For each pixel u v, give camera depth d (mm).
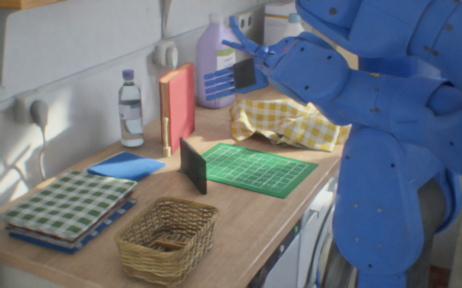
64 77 1482
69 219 1167
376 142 917
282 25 2312
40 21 1378
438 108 719
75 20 1487
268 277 1410
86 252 1159
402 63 906
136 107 1595
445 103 715
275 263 1426
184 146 1455
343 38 703
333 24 730
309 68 850
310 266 1785
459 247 2093
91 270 1103
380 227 959
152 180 1457
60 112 1501
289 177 1472
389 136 909
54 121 1487
